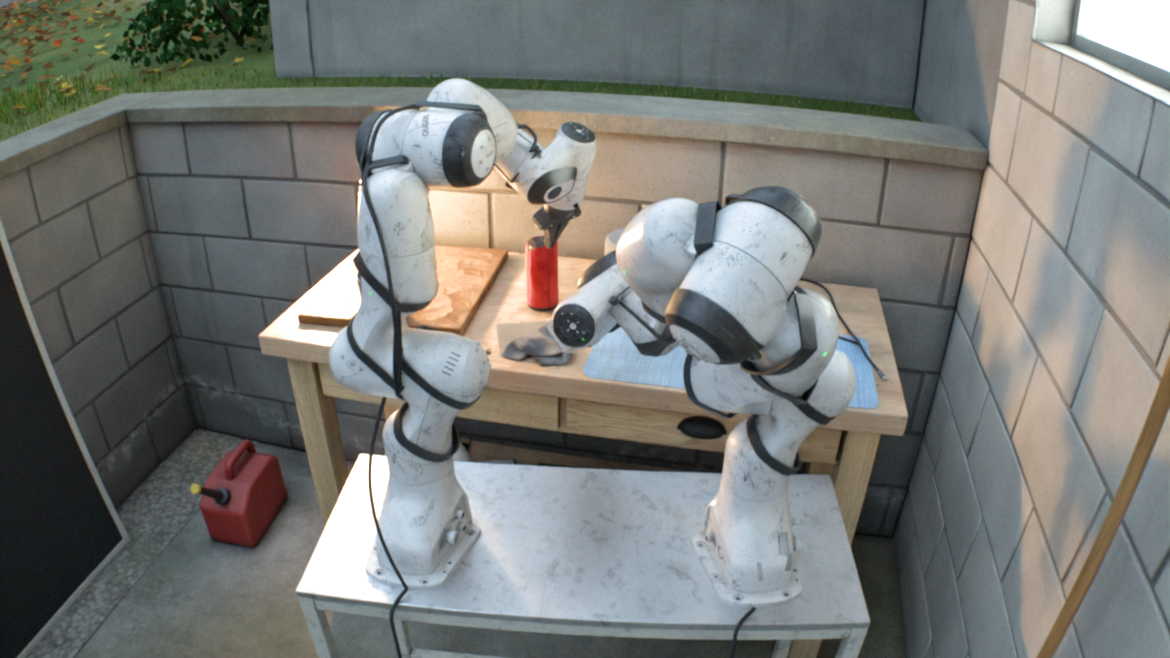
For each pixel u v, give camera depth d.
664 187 1.971
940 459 1.905
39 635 1.804
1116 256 1.023
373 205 1.029
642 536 1.319
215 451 2.666
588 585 1.216
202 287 2.464
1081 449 1.080
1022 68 1.481
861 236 1.909
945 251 1.873
